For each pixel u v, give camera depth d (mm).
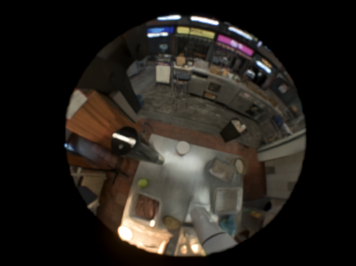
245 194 1005
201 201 327
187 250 160
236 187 360
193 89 1848
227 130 1316
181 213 284
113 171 809
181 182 368
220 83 1494
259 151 1427
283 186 637
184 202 317
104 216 484
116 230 427
